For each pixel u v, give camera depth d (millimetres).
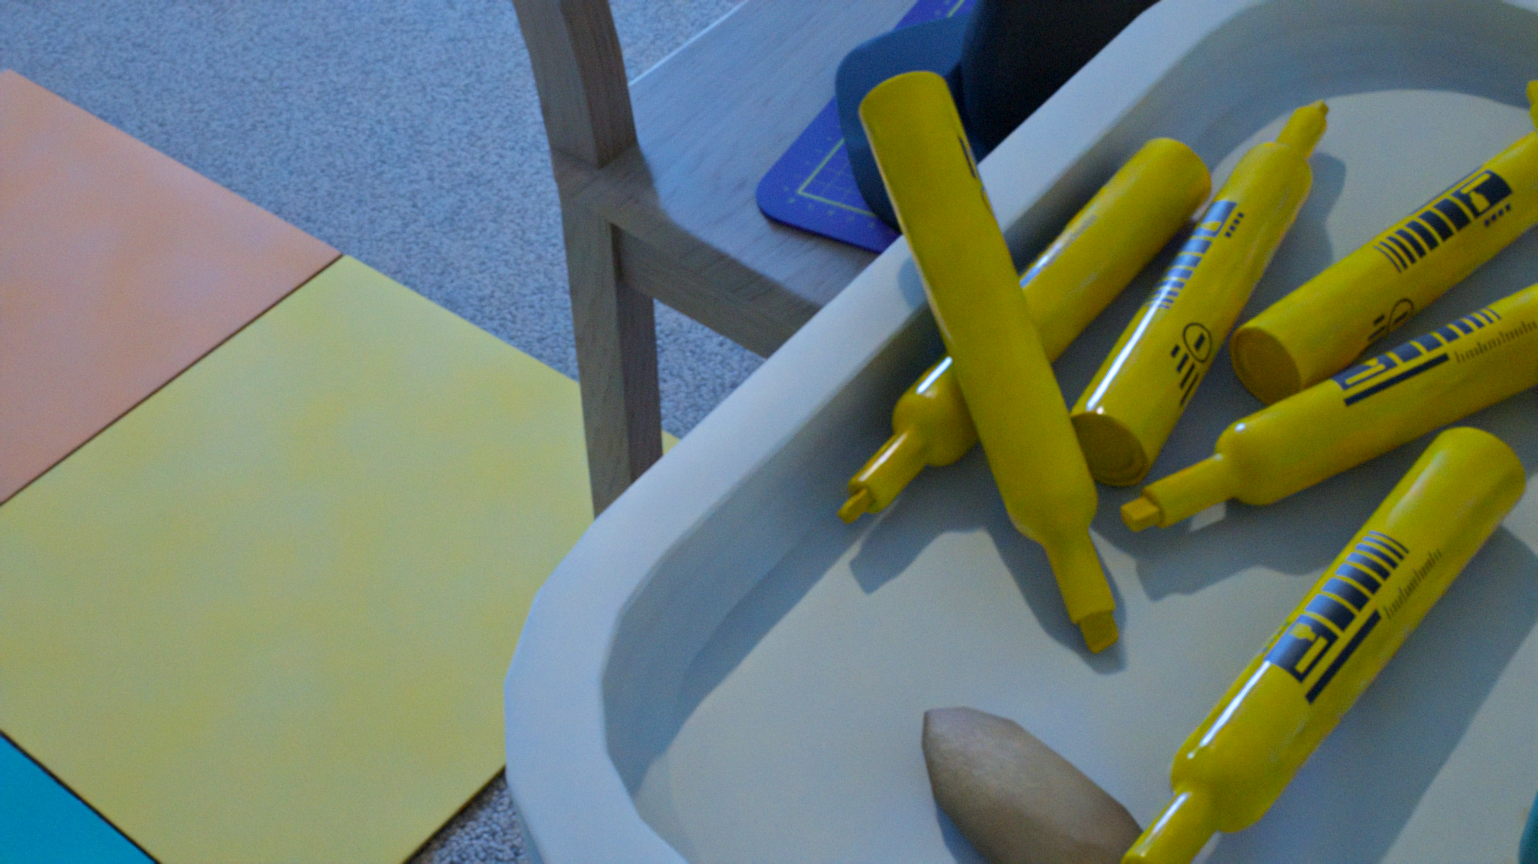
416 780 1241
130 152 1717
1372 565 326
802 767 331
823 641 349
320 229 1633
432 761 1250
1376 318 376
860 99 935
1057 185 405
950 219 364
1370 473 366
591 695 322
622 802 307
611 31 899
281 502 1416
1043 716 334
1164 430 362
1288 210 400
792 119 946
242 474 1438
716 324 952
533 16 891
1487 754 322
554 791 309
